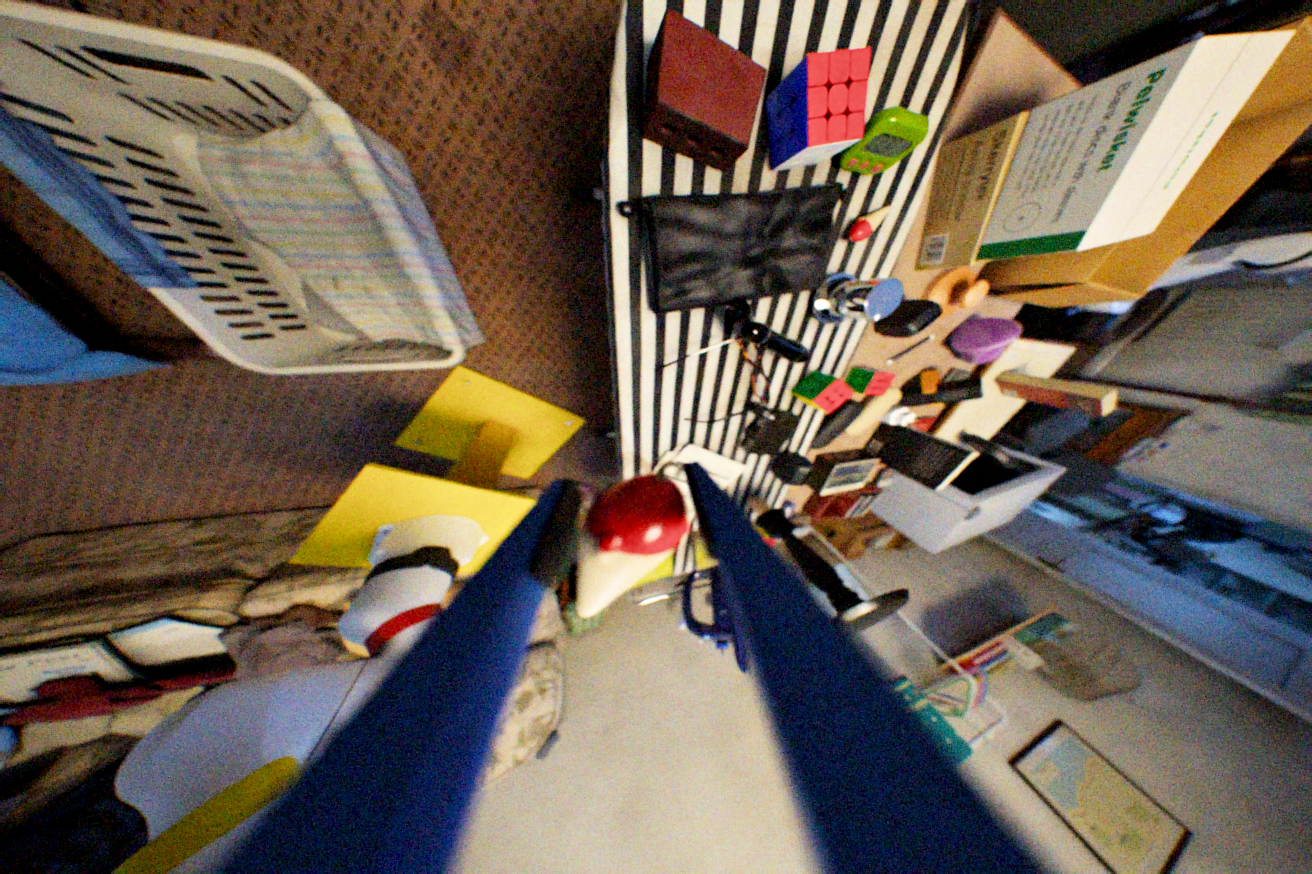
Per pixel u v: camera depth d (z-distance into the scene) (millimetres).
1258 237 1522
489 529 645
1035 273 447
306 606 749
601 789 994
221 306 575
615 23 613
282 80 435
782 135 248
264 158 500
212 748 263
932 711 1133
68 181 425
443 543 538
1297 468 1671
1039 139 300
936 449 593
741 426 485
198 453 838
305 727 295
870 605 339
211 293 563
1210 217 416
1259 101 359
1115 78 251
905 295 489
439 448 1045
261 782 251
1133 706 1419
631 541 60
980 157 337
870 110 275
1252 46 232
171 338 681
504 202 724
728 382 418
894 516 1358
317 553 545
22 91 405
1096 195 287
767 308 367
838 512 838
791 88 222
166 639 671
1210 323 1819
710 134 218
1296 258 1003
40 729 628
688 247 269
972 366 683
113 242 459
